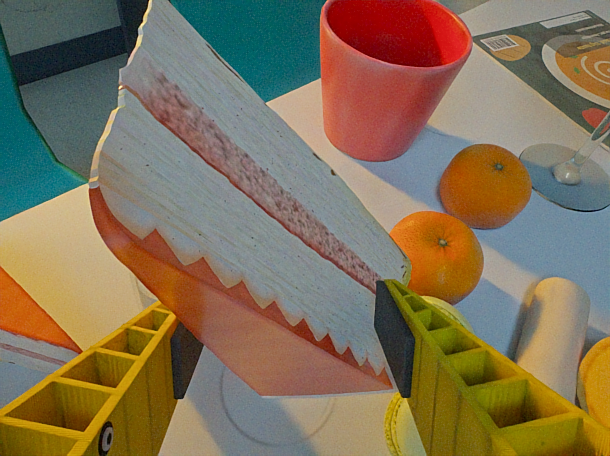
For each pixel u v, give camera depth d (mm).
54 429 55
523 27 533
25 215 294
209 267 76
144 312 93
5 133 593
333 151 368
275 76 840
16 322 198
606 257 333
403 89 292
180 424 229
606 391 229
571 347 246
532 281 311
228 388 242
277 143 106
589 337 289
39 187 632
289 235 99
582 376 239
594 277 320
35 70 1460
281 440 230
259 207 93
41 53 1439
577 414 60
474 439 60
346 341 108
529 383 68
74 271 274
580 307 266
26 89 1454
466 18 538
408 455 207
